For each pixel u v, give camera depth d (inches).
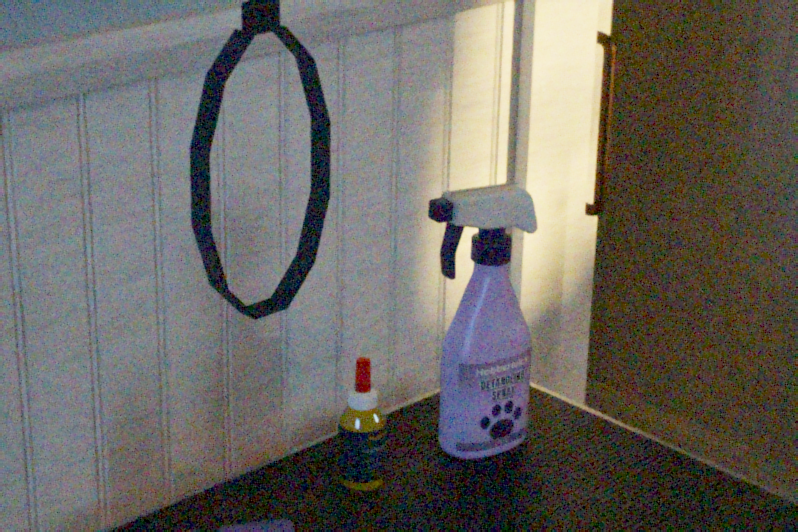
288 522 48.39
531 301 64.70
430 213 51.48
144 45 48.29
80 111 48.38
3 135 46.83
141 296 51.93
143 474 54.11
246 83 52.43
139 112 49.84
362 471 52.22
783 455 106.90
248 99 52.68
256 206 54.22
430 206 51.40
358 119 56.33
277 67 53.14
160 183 51.26
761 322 105.56
